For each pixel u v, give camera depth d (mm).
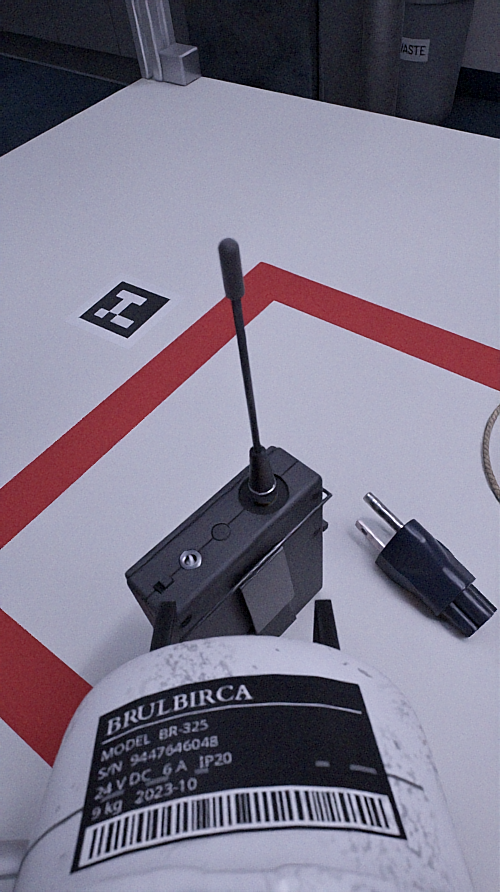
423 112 2176
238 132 516
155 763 94
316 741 96
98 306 380
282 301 367
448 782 201
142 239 425
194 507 279
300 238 408
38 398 333
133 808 88
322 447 294
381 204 426
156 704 104
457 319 344
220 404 318
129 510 281
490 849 189
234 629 194
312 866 68
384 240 398
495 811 195
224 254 113
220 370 335
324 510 272
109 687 115
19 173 505
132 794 90
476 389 309
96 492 289
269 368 332
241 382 327
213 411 316
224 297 375
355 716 104
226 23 2068
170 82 596
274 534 177
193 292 381
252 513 176
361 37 2101
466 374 316
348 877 68
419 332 339
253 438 158
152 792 89
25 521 282
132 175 485
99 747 101
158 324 364
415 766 102
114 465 299
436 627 234
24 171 506
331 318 353
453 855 92
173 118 545
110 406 324
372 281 372
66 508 285
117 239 428
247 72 2148
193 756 93
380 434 296
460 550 254
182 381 331
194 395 324
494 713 213
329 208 428
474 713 214
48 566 266
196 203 449
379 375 321
